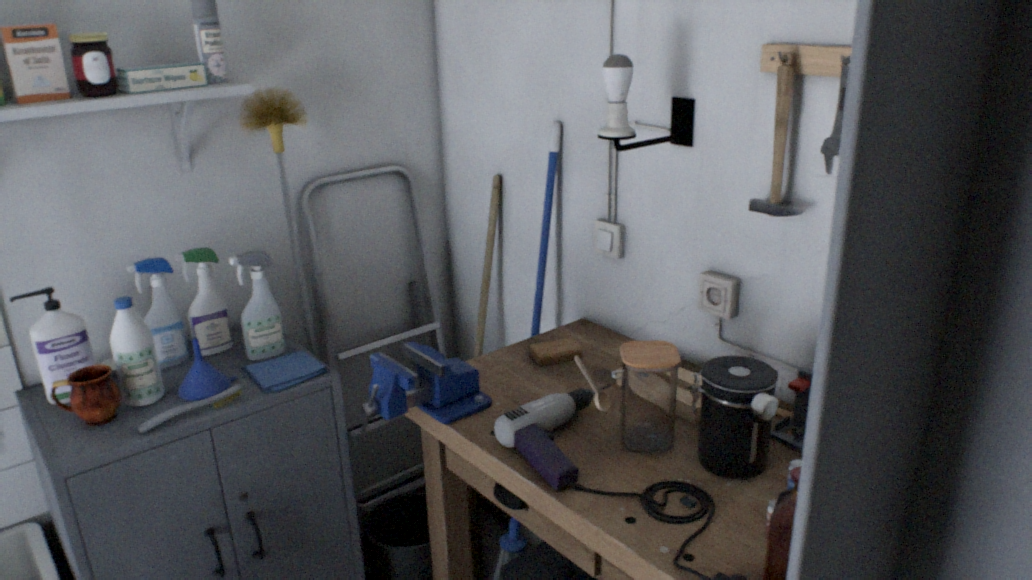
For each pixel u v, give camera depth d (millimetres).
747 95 1498
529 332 2253
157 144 1849
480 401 1606
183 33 1820
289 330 2203
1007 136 108
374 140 2216
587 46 1795
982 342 117
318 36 2031
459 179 2339
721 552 1177
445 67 2252
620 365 1777
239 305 2088
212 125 1919
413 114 2274
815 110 1396
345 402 2388
